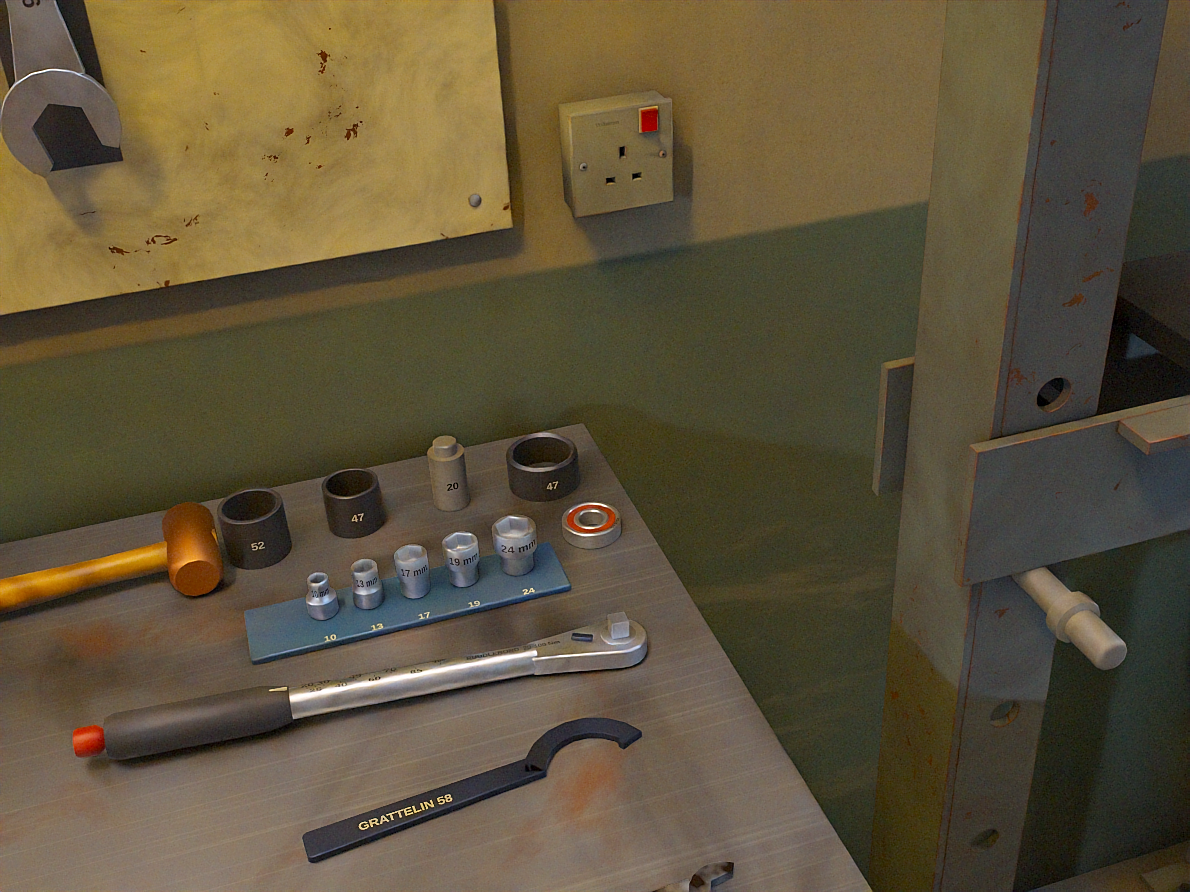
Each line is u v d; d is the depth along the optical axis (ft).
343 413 3.775
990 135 2.621
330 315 3.615
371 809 2.742
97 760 2.901
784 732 5.010
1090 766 5.710
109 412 3.561
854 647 4.895
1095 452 2.908
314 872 2.612
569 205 3.614
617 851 2.618
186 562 3.297
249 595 3.364
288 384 3.679
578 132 3.442
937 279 2.931
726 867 2.544
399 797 2.766
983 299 2.767
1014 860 3.671
